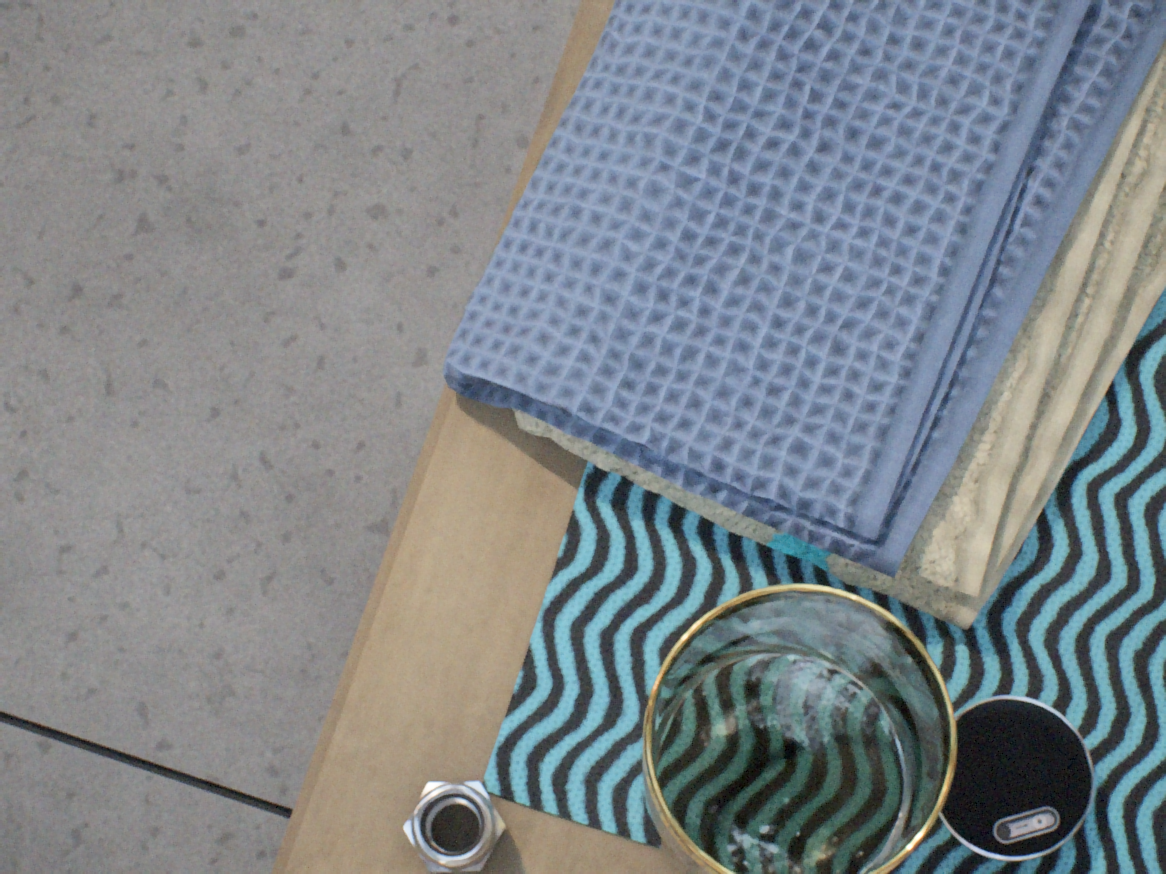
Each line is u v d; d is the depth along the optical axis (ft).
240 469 5.750
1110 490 2.719
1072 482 2.720
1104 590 2.697
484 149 5.904
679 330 2.662
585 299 2.673
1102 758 2.661
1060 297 2.707
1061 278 2.711
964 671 2.679
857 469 2.629
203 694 5.647
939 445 2.656
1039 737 2.630
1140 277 2.743
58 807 5.596
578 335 2.662
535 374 2.649
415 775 2.657
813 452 2.634
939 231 2.686
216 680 5.654
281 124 5.914
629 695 2.672
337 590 5.696
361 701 2.672
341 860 2.639
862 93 2.715
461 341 2.702
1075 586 2.698
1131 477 2.721
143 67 5.940
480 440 2.729
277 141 5.906
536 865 2.639
